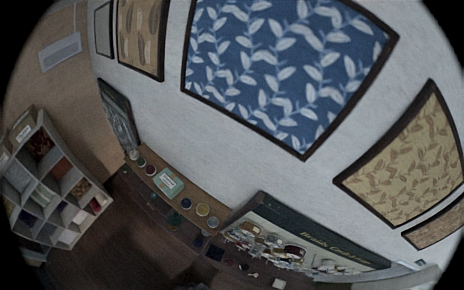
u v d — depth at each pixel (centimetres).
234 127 47.6
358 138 28.2
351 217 44.5
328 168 38.4
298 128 34.3
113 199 189.7
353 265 59.5
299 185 49.1
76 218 116.7
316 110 29.0
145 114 75.3
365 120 24.7
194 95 43.9
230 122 47.1
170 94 52.9
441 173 11.3
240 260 129.2
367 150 28.1
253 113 38.4
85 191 128.2
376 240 43.2
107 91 81.0
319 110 28.6
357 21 12.2
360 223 43.4
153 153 103.2
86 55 72.1
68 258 77.8
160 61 41.0
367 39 13.4
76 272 71.7
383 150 23.7
